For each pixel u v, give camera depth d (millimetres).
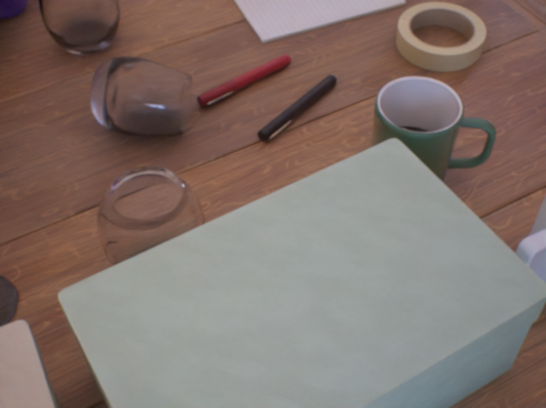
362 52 900
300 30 923
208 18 947
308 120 823
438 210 587
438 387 550
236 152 791
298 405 481
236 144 799
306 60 891
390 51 901
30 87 861
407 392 510
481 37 879
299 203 592
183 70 880
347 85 861
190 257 558
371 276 546
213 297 535
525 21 940
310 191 600
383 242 566
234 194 753
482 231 573
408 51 881
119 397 485
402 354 504
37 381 492
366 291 538
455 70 878
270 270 550
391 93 731
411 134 676
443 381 547
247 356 504
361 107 836
